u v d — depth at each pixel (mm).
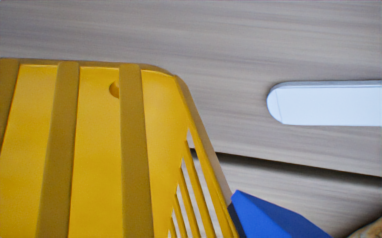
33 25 201
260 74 188
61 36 201
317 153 208
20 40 209
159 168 150
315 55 177
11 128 138
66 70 111
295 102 190
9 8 199
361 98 181
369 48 169
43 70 125
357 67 176
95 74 128
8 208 161
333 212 229
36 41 207
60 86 107
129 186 88
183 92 114
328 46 173
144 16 185
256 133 209
